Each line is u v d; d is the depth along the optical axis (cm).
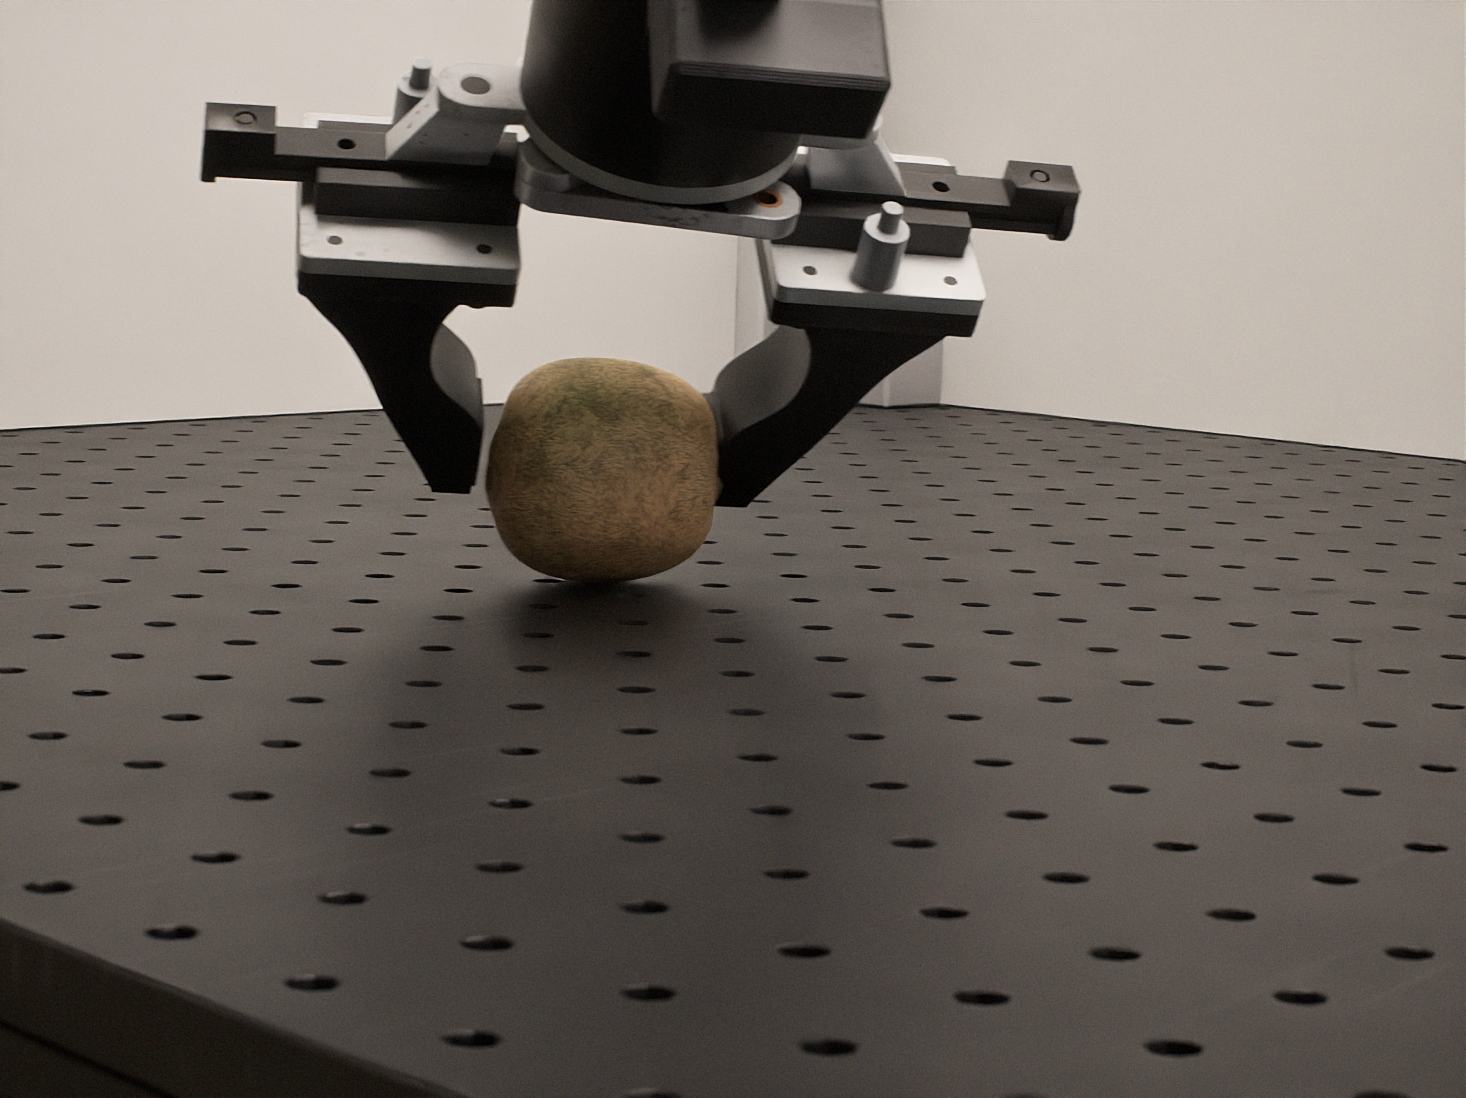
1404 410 97.6
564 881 34.3
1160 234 104.2
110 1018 29.8
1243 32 100.9
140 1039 29.5
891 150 112.7
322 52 96.5
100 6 89.4
